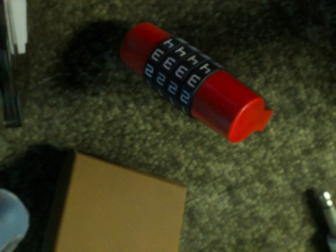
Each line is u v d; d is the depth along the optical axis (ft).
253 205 1.042
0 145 0.933
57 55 0.891
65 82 0.908
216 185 1.015
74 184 0.865
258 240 1.074
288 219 1.065
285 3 0.908
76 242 0.825
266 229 1.066
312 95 0.974
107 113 0.937
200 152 0.986
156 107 0.944
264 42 0.928
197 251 1.064
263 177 1.022
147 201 0.900
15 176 0.958
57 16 0.869
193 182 1.006
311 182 1.040
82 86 0.915
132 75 0.919
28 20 0.865
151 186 0.915
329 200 1.029
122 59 0.838
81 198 0.859
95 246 0.833
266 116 0.792
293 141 1.003
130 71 0.916
